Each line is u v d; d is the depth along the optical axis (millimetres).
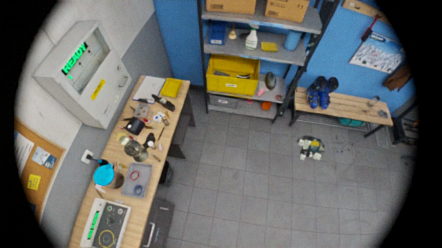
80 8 891
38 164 789
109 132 1409
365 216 1919
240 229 1900
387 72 1826
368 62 1794
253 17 1320
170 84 1684
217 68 2307
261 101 2557
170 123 1484
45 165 835
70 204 1057
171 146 1934
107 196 1197
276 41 1705
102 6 1062
